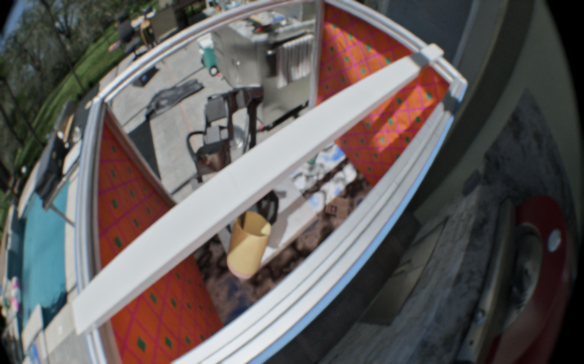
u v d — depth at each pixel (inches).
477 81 25.24
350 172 35.95
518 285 8.59
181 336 12.99
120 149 17.09
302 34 55.86
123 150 17.93
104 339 4.52
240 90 15.56
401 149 24.73
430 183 47.88
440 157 41.37
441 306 16.43
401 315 27.75
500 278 11.75
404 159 7.58
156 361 8.17
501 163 22.85
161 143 80.64
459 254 21.28
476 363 8.24
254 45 49.90
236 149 75.66
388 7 38.40
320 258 5.96
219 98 13.48
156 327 10.43
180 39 15.75
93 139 9.87
